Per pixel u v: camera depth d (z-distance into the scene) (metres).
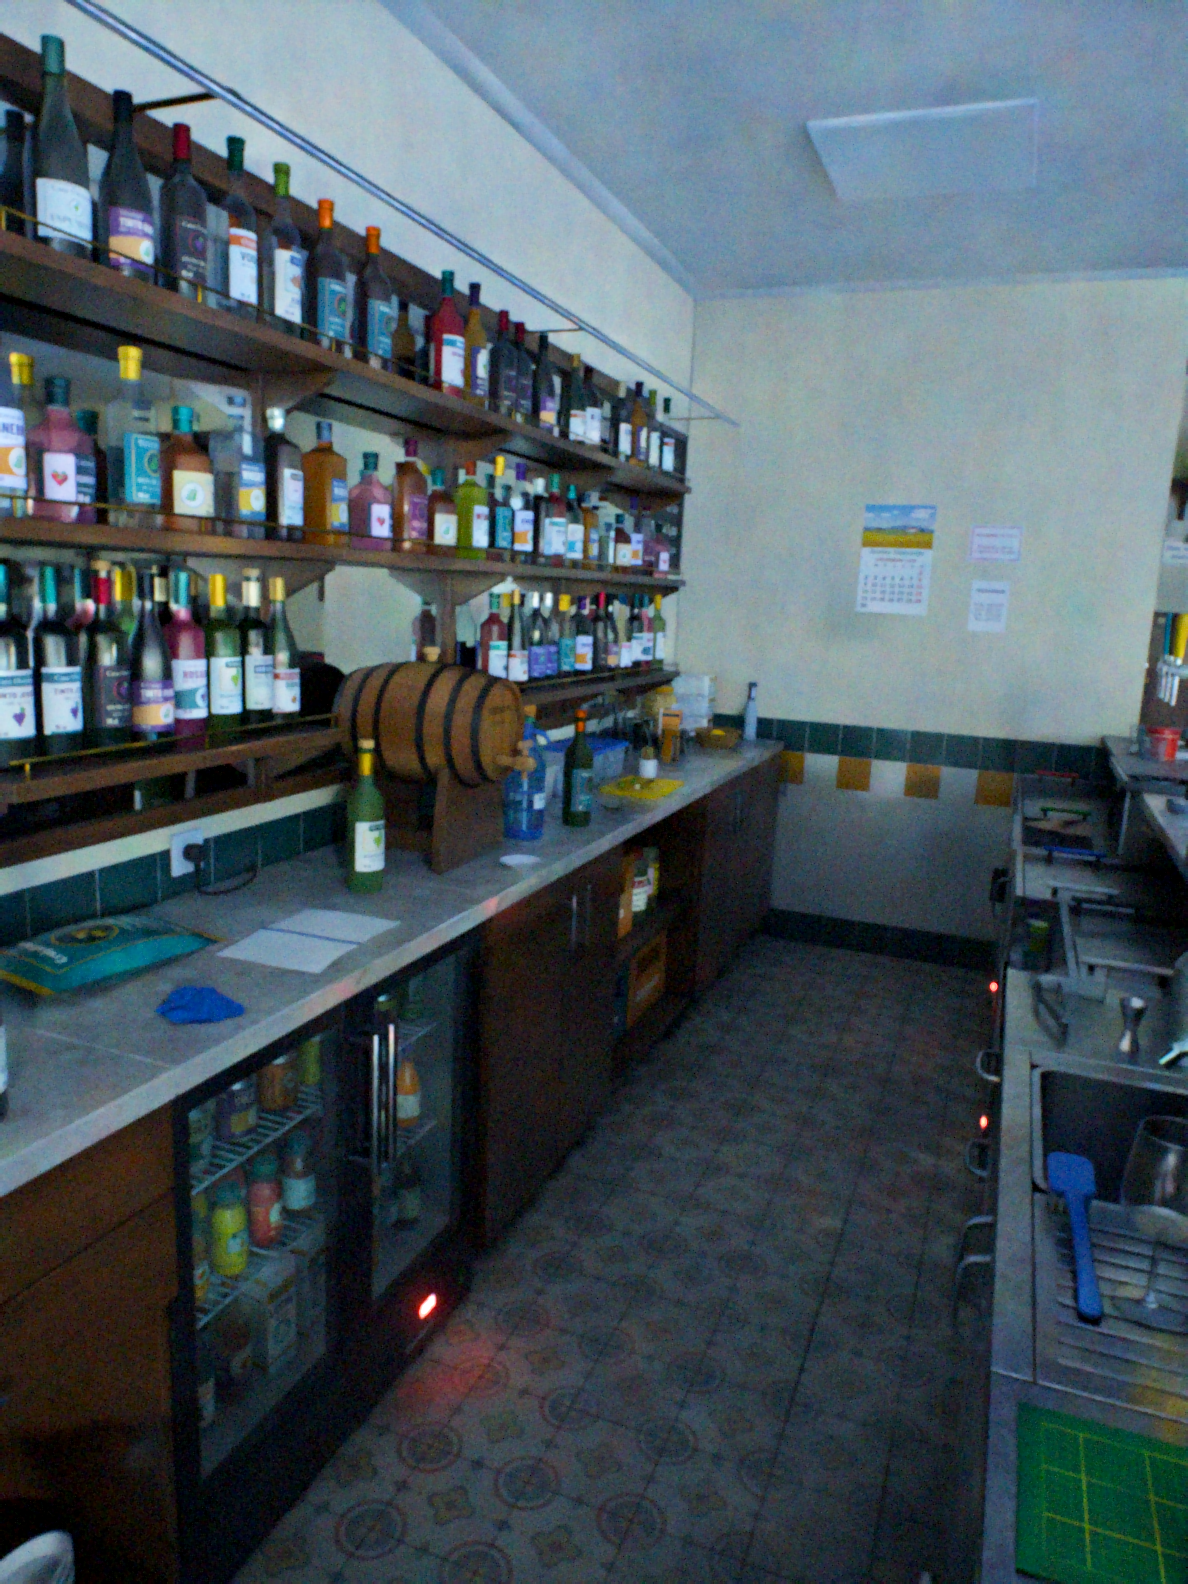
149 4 1.803
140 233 1.638
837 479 4.636
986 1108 2.861
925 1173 3.018
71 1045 1.423
